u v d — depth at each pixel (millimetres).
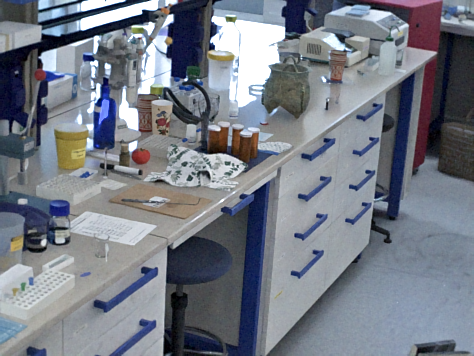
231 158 3110
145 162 3099
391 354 3925
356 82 4333
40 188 2789
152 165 3113
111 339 2487
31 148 2642
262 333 3597
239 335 3601
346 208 4221
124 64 3369
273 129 3568
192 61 4138
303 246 3778
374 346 3981
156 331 2723
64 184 2839
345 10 5052
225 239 3551
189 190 2925
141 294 2595
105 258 2435
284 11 5265
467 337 4092
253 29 5312
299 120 3701
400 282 4577
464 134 5975
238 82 4185
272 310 3593
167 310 3742
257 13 7331
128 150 3056
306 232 3653
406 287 4529
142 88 3992
